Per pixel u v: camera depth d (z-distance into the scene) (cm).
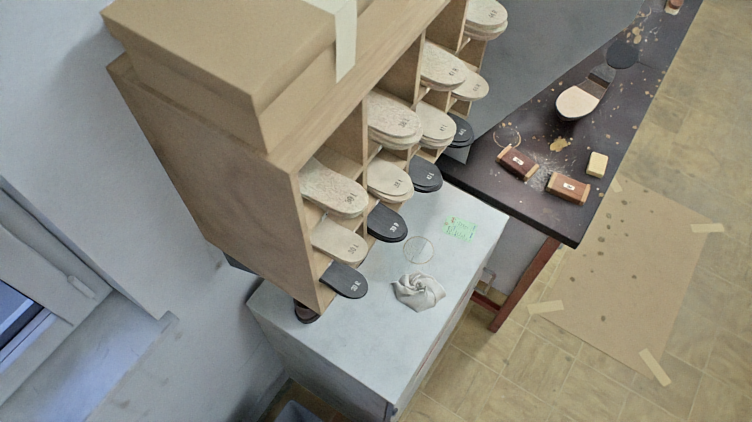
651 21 183.5
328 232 85.5
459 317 202.5
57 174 65.3
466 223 141.9
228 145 59.7
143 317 103.8
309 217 70.7
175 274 100.6
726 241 242.8
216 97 53.6
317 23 52.9
